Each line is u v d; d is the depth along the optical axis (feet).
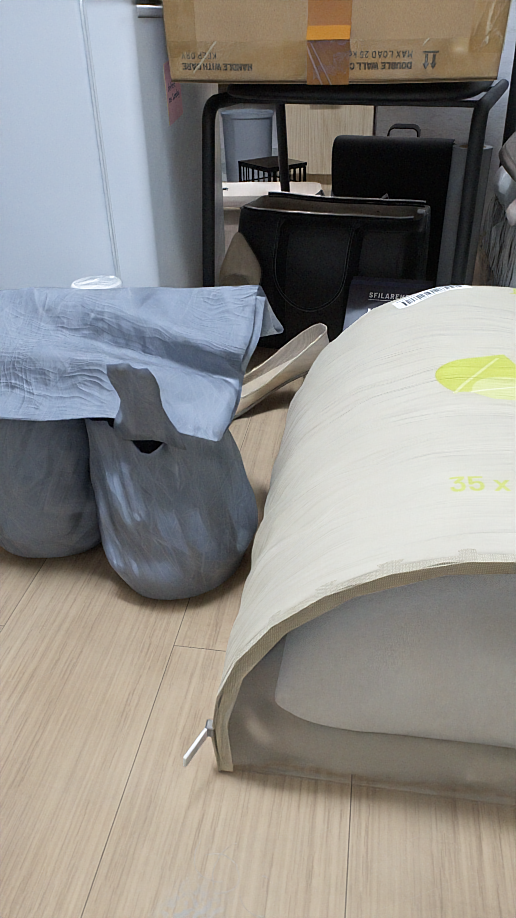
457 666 1.658
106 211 2.912
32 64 2.630
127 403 1.906
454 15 2.465
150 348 2.188
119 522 2.145
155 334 2.156
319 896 1.549
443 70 2.569
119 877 1.593
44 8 2.519
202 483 2.138
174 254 3.287
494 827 1.674
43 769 1.830
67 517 2.365
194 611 2.313
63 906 1.541
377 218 3.631
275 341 4.073
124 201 2.865
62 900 1.552
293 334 4.013
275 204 4.276
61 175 2.846
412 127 4.658
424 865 1.602
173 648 2.178
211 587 2.328
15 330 2.146
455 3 2.445
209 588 2.324
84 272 3.067
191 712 1.974
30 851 1.647
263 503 2.824
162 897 1.554
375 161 4.436
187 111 3.331
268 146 7.908
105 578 2.460
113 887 1.574
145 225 2.915
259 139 7.774
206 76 2.712
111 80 2.618
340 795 1.753
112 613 2.313
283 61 2.633
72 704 2.005
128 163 2.778
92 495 2.414
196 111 3.494
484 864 1.600
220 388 2.096
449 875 1.582
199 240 3.745
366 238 3.647
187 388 2.077
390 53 2.563
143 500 2.097
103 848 1.650
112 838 1.670
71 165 2.817
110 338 2.187
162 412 1.882
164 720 1.953
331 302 3.640
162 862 1.620
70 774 1.816
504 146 3.156
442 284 3.504
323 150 7.643
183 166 3.332
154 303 2.227
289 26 2.565
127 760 1.848
